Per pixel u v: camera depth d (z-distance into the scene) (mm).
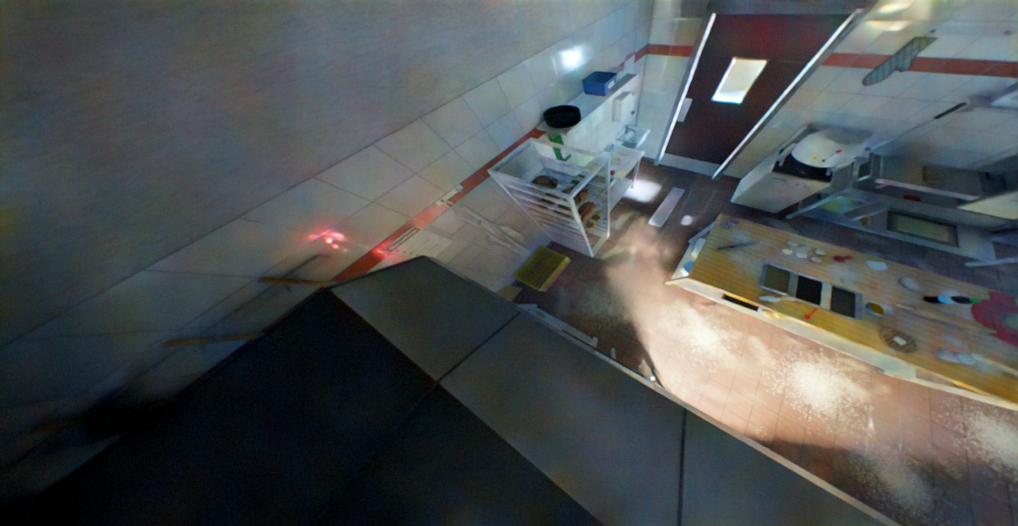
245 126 556
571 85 1482
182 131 494
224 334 735
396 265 717
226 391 470
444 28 773
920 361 1203
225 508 367
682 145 2937
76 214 452
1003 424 1587
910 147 1890
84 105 407
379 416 417
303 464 389
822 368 1867
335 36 594
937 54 1392
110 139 440
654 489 361
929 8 1259
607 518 323
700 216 2859
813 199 2592
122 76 419
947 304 1339
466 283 710
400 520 339
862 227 2333
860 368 1842
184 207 548
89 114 414
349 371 467
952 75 1441
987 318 1271
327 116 660
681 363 1987
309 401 443
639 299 2342
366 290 607
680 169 3379
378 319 536
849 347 1768
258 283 735
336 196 779
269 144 601
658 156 3263
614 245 2744
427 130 904
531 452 372
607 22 1435
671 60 2079
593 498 338
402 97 782
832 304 1394
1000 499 1409
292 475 382
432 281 688
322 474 379
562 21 1154
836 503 391
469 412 407
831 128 1962
